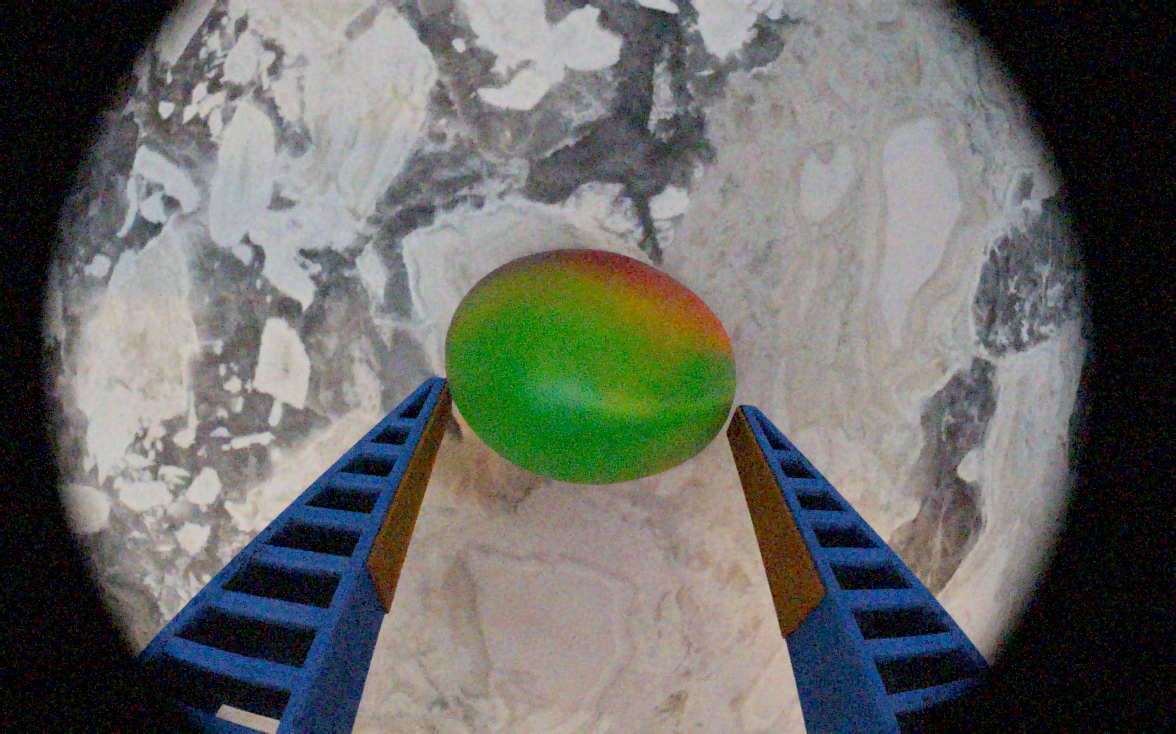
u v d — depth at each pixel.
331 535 0.079
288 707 0.050
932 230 0.182
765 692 0.188
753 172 0.172
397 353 0.163
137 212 0.149
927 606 0.071
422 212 0.160
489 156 0.161
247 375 0.158
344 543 0.080
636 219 0.168
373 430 0.098
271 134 0.153
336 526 0.077
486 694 0.175
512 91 0.161
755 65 0.169
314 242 0.157
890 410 0.185
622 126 0.166
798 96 0.172
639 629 0.179
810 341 0.179
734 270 0.174
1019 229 0.188
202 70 0.148
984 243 0.186
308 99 0.153
